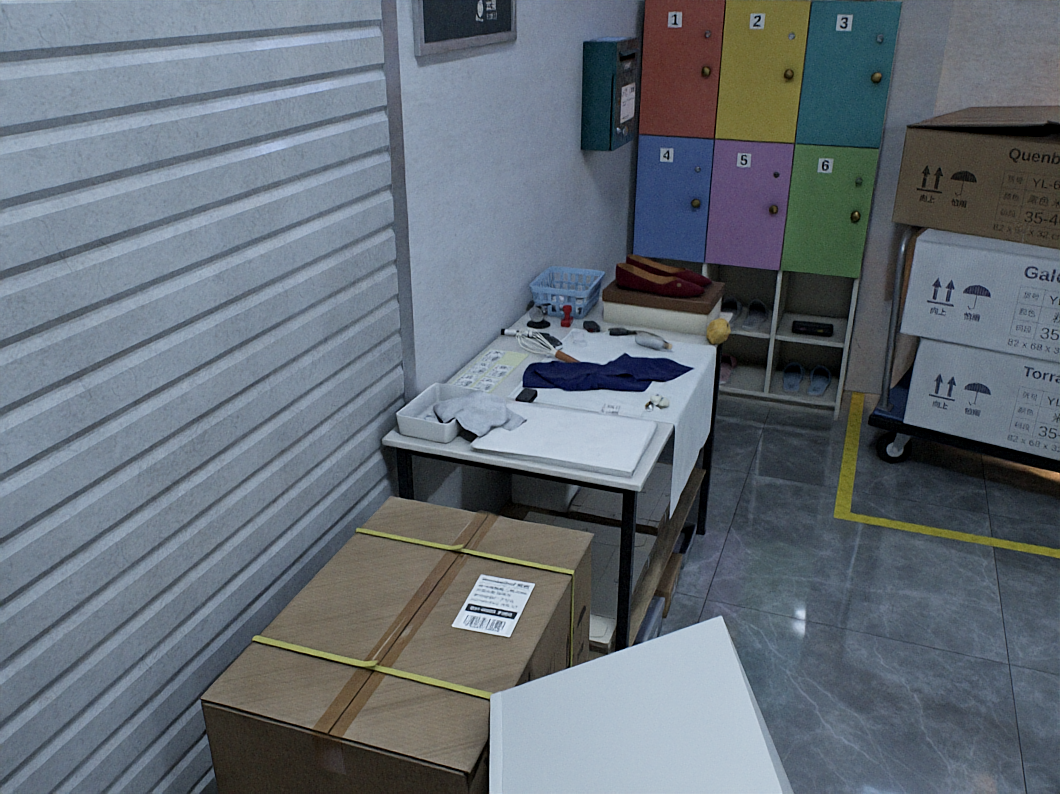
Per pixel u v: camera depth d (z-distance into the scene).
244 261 1.486
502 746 1.245
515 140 2.502
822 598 2.711
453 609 1.576
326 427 1.802
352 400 1.885
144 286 1.292
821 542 2.977
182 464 1.419
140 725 1.418
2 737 1.177
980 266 2.951
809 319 3.909
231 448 1.535
